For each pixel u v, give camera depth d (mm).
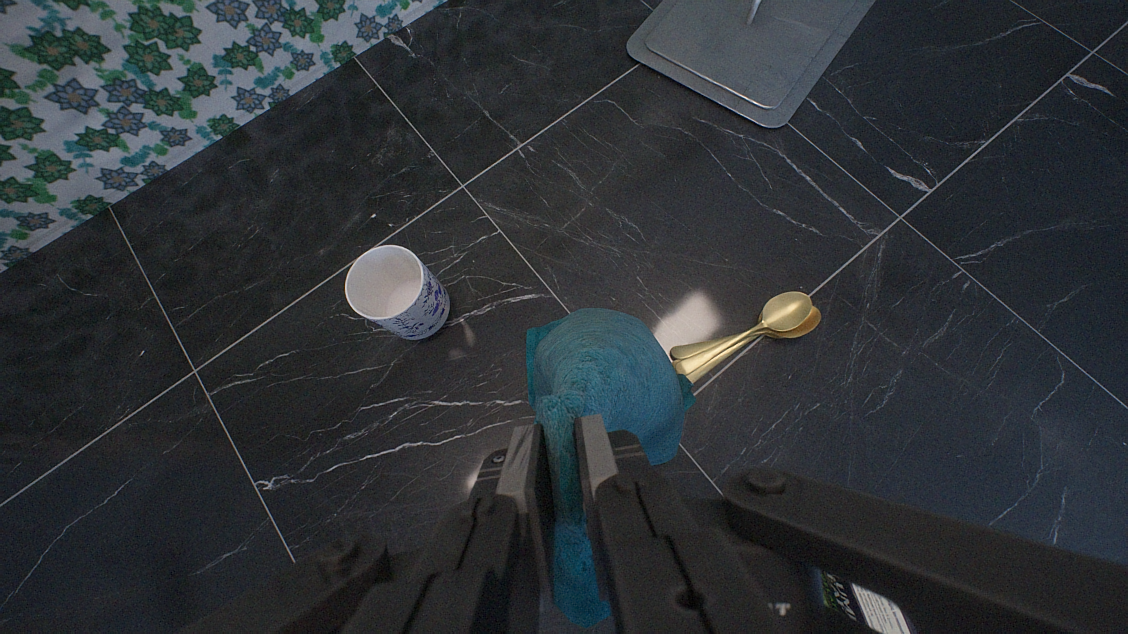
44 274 488
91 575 395
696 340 432
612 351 169
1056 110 489
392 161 510
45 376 452
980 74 508
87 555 400
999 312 426
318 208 496
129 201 511
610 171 493
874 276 443
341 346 447
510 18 566
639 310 444
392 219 488
